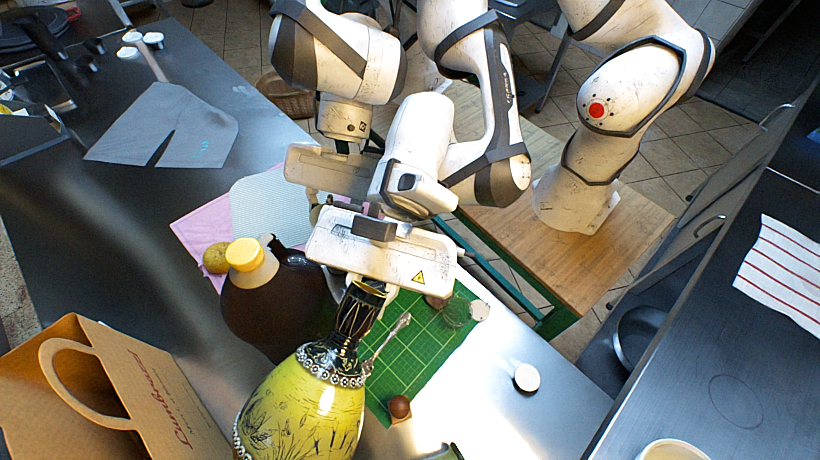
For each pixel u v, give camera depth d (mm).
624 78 460
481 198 471
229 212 808
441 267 410
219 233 775
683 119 2459
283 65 409
